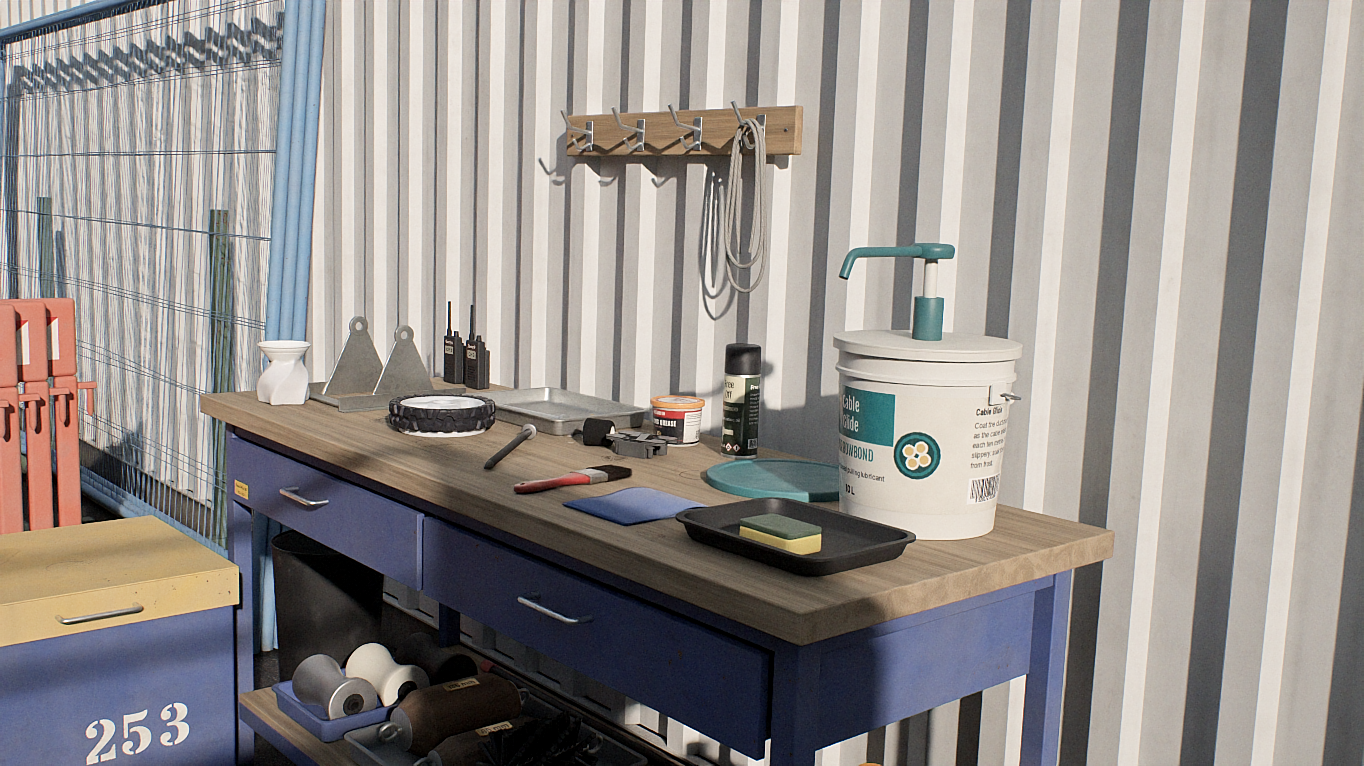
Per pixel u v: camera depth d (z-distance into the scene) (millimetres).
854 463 1801
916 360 1717
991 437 1763
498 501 1902
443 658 2806
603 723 2749
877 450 1764
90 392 3683
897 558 1667
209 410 2741
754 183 2391
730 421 2272
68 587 2452
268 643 3681
